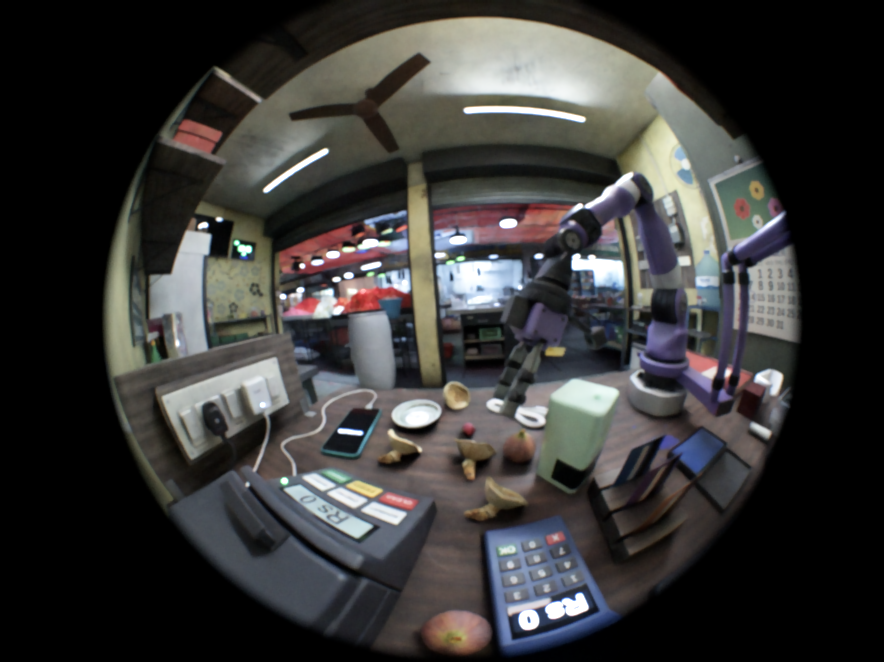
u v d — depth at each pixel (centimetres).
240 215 153.6
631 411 24.7
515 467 20.9
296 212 195.3
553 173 166.4
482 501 15.9
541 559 5.8
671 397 18.2
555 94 73.4
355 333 191.1
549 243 21.9
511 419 33.0
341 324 281.8
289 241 231.2
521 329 20.9
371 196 204.5
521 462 20.5
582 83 50.3
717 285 47.0
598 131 102.1
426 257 199.6
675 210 80.4
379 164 174.9
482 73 64.3
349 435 27.8
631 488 9.0
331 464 20.8
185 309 53.9
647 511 5.2
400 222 260.9
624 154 116.1
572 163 148.0
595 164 142.9
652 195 17.6
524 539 8.6
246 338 174.6
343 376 253.4
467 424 29.7
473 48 39.4
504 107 99.7
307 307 343.1
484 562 7.7
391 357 214.1
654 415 20.2
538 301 19.5
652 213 18.9
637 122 62.8
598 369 198.7
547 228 409.0
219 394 13.0
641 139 78.5
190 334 58.5
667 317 21.5
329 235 347.5
